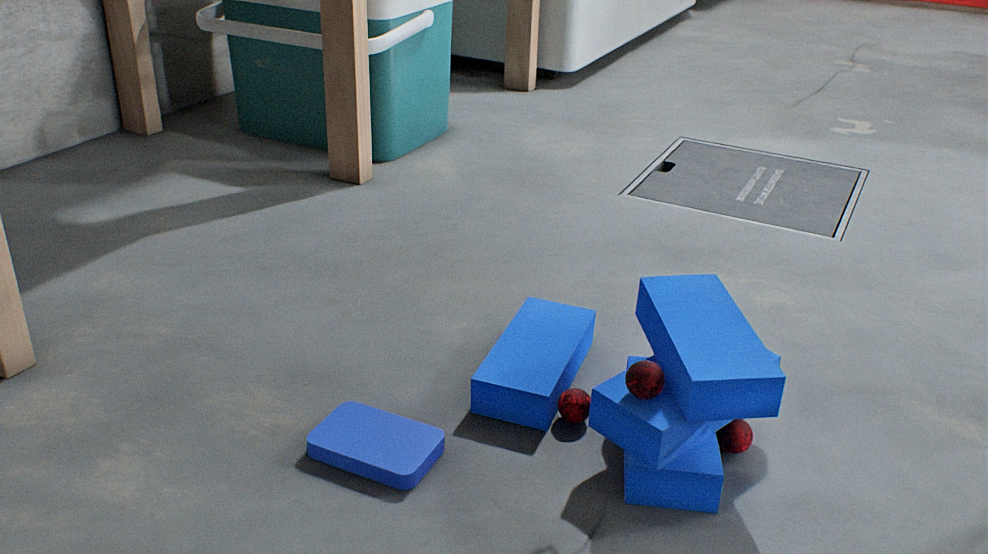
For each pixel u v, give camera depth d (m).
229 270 1.221
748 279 1.242
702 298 0.900
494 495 0.834
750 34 2.665
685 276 0.939
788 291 1.213
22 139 1.549
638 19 2.377
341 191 1.484
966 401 0.993
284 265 1.239
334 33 1.411
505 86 2.064
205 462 0.864
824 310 1.169
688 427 0.816
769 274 1.257
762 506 0.831
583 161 1.646
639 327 1.116
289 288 1.181
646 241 1.343
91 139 1.676
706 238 1.359
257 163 1.589
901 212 1.472
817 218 1.444
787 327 1.127
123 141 1.671
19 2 1.485
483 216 1.409
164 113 1.822
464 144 1.711
